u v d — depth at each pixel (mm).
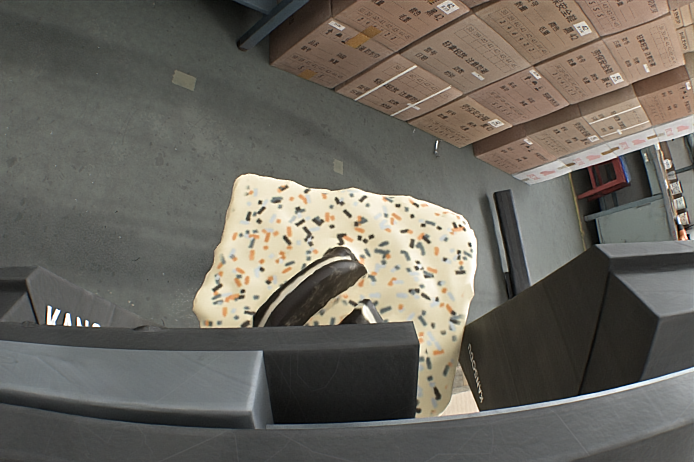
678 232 3144
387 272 143
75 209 976
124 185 1084
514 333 101
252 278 139
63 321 68
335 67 1580
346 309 137
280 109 1521
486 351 122
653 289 56
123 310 95
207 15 1376
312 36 1400
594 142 2292
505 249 2324
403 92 1772
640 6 1184
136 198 1103
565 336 76
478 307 2103
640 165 3907
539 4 1255
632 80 1660
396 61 1570
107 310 87
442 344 134
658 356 51
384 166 1844
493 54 1538
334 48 1472
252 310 133
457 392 445
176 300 1126
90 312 79
